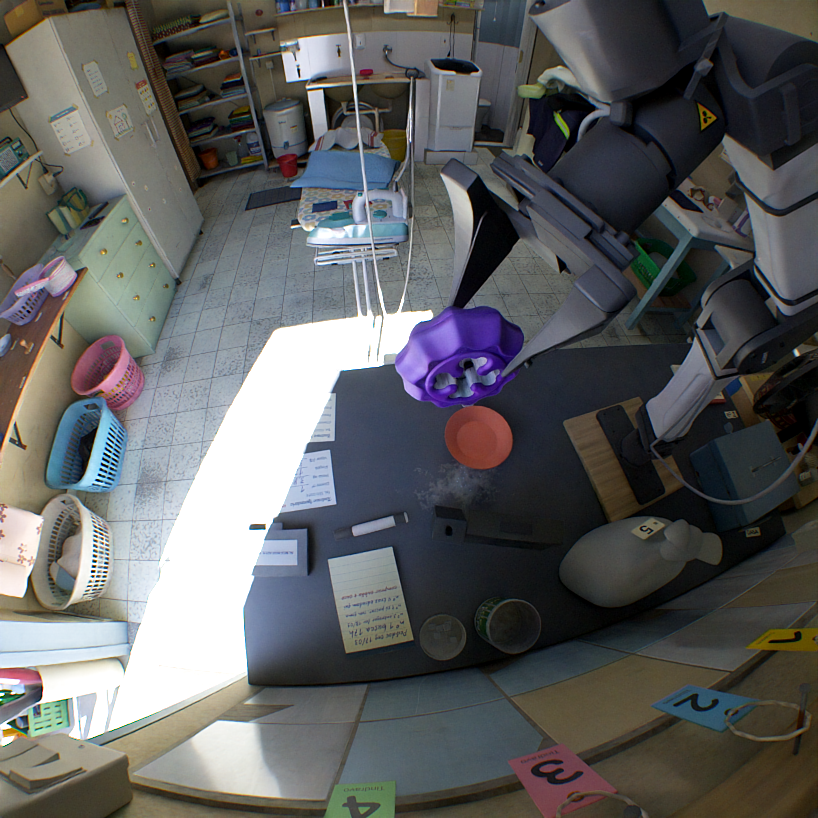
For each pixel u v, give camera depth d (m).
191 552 1.292
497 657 0.433
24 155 0.783
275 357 1.779
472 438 0.598
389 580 0.484
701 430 0.610
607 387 0.657
